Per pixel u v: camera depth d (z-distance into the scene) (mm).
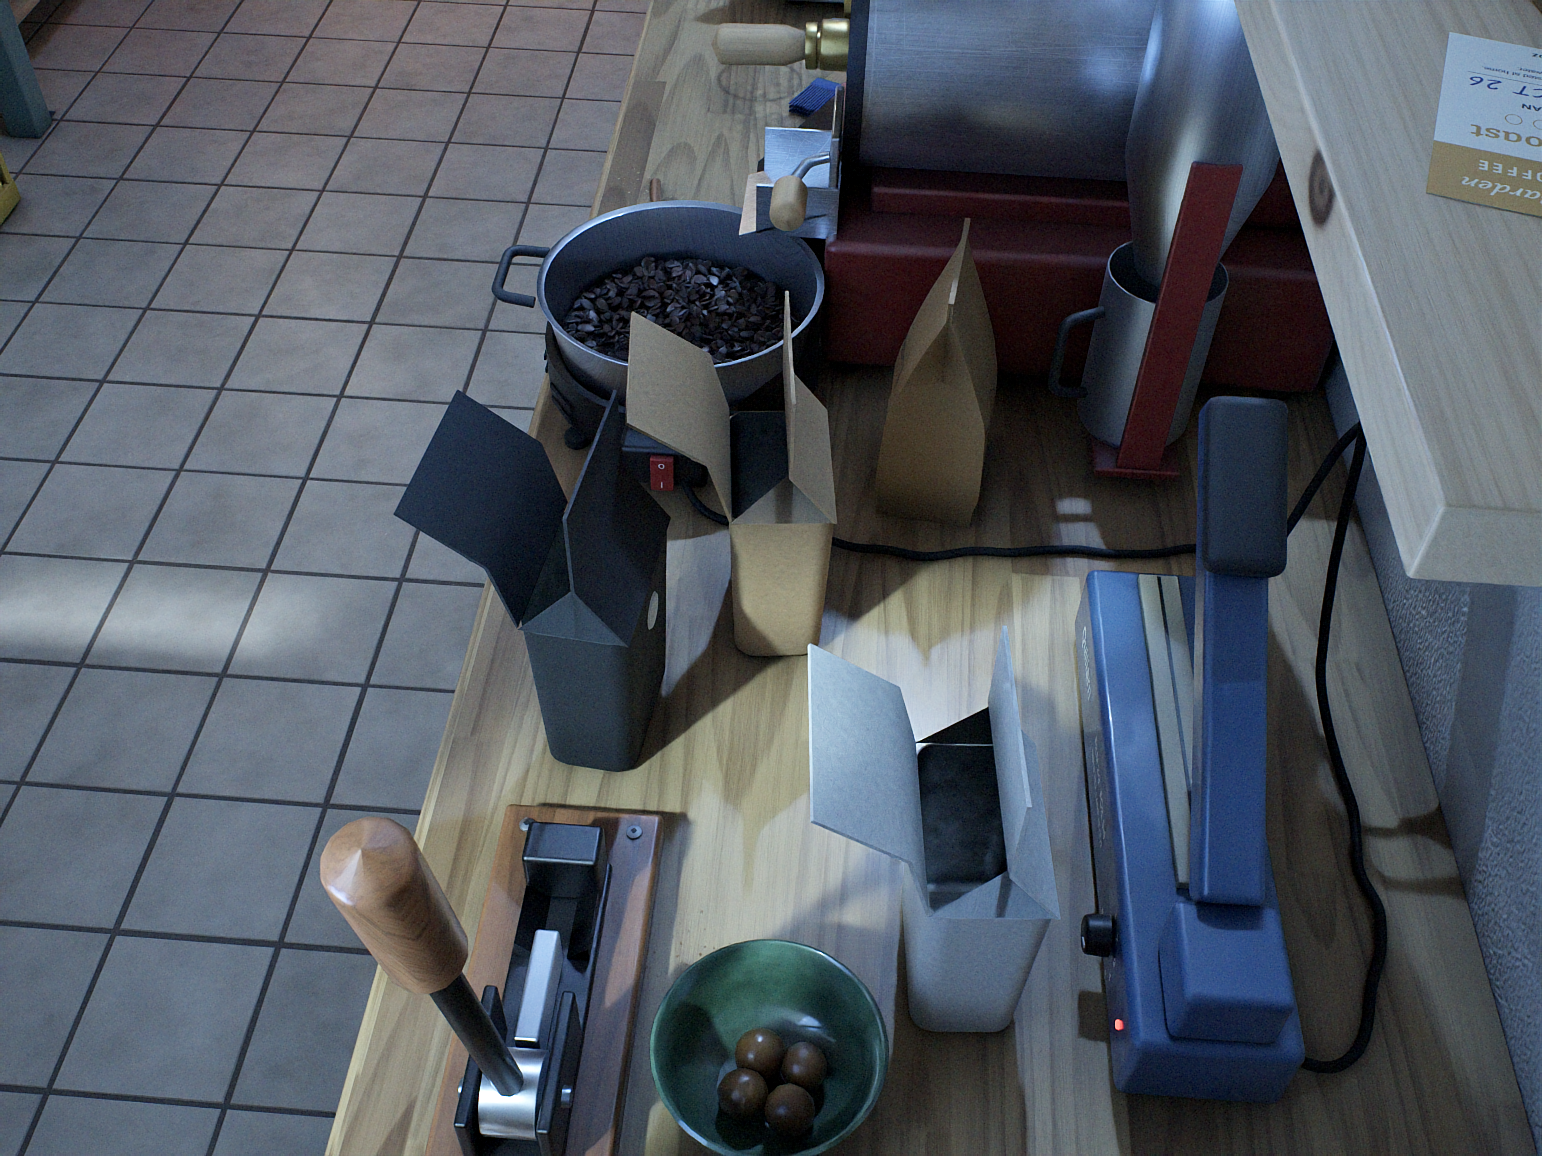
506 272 1060
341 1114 740
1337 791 887
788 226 988
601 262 1125
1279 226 1073
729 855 847
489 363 2565
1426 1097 758
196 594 2185
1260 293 1055
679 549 1011
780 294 1125
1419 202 409
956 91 995
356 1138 731
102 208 2859
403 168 2978
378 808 1939
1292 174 453
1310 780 892
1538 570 338
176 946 1795
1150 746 831
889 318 1094
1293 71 460
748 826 860
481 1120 670
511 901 798
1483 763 831
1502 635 818
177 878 1859
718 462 845
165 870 1866
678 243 1143
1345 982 801
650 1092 750
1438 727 894
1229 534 721
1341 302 400
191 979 1766
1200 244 911
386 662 2105
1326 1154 737
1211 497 727
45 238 2786
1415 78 457
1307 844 861
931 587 993
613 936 785
